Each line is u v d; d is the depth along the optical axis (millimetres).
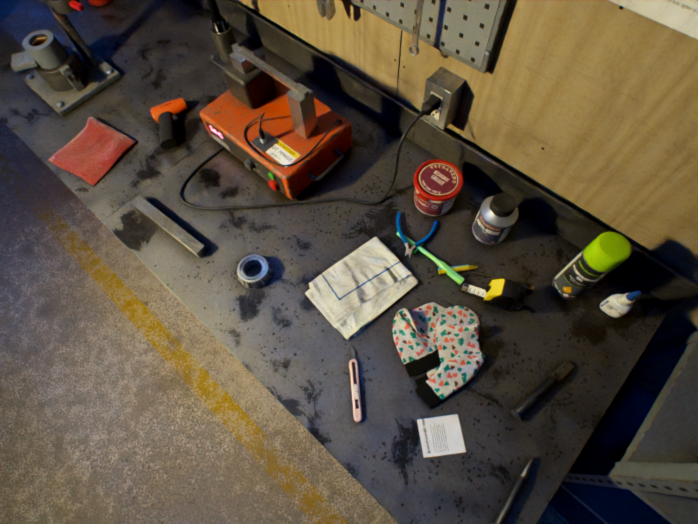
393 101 1121
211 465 1670
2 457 1715
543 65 791
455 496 812
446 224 1068
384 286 994
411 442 855
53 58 1227
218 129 1103
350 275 1009
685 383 901
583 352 918
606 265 803
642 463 788
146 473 1667
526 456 836
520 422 863
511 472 825
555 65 775
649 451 848
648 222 875
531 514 794
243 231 1084
